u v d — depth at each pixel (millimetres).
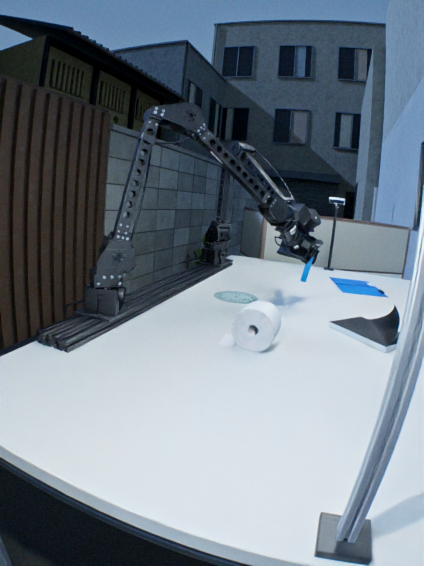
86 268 2440
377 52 6977
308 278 1710
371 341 872
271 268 1892
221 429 507
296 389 643
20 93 1614
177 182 3584
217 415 544
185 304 1125
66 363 655
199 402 578
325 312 1161
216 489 382
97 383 599
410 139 4034
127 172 2715
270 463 436
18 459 387
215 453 451
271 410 568
